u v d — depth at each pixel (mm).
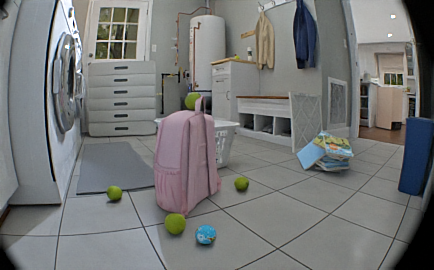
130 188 933
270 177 1117
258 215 727
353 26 2025
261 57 2392
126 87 2286
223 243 569
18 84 550
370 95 3147
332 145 1085
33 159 614
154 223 672
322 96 1864
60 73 704
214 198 885
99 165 1255
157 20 2983
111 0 2573
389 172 961
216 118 2773
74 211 672
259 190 954
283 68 2274
